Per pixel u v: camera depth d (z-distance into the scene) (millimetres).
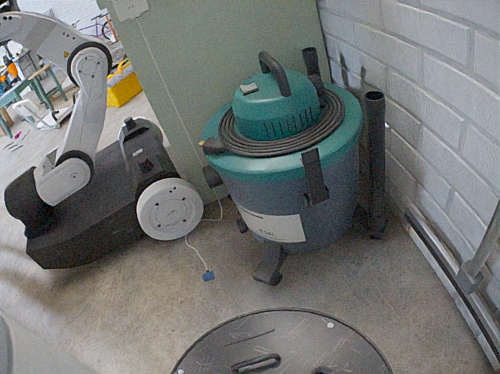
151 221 904
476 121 375
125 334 757
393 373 529
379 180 624
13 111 3757
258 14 717
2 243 1245
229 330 715
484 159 385
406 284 673
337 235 729
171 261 917
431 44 403
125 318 797
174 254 934
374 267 735
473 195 441
